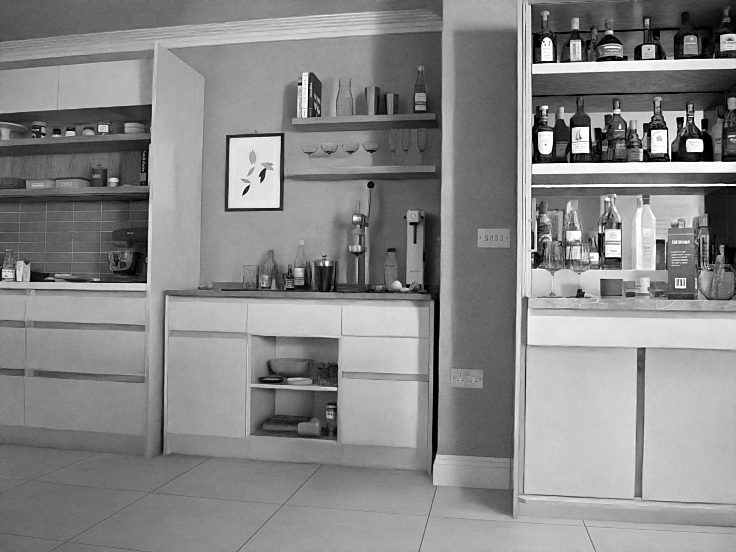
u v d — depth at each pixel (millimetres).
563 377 2643
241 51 4002
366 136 3842
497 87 3056
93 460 3357
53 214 4204
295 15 3791
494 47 3063
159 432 3528
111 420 3452
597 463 2609
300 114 3729
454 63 3096
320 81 3866
